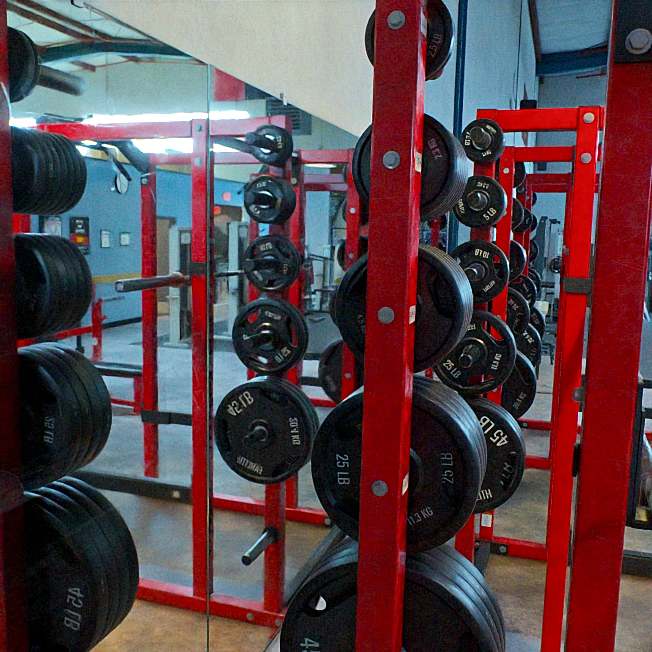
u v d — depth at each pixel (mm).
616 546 1133
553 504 2756
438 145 1239
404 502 1280
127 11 1206
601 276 1093
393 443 1234
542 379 8993
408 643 1372
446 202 1292
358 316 1323
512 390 3996
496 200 2569
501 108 8099
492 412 2651
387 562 1264
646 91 1043
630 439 1108
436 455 1309
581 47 14812
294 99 1968
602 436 1121
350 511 1399
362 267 1308
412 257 1205
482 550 3935
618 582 1140
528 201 6442
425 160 1247
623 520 1126
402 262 1191
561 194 17627
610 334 1099
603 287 1094
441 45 1216
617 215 1075
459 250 2688
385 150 1177
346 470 1370
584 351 11270
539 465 5543
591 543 1146
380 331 1217
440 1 1206
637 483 1122
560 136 17474
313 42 2083
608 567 1141
